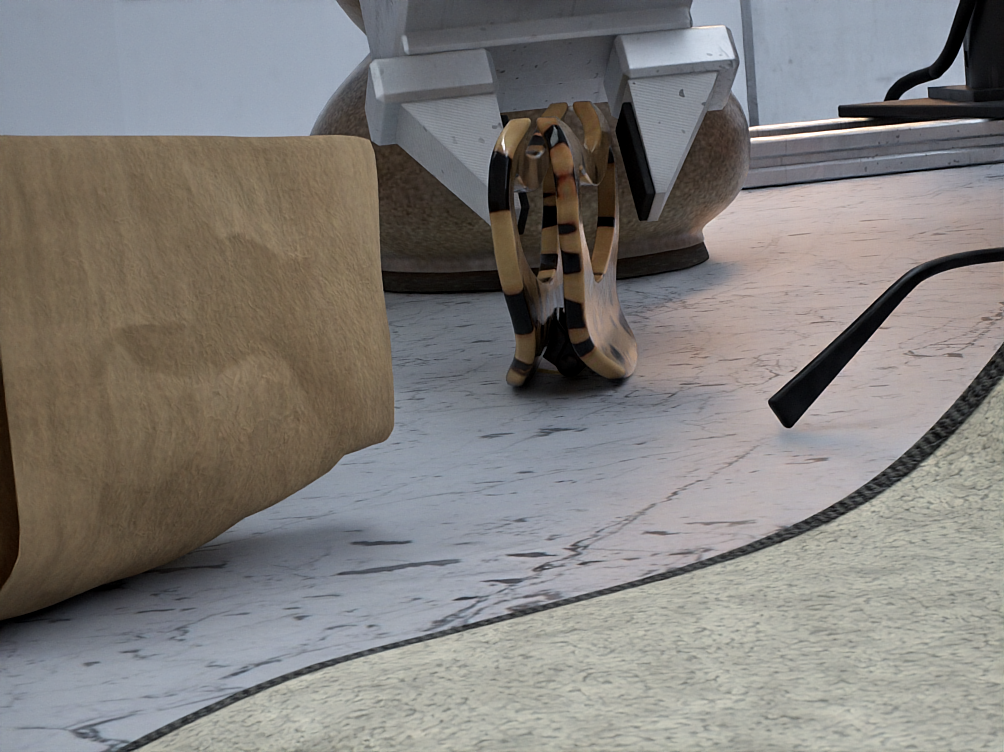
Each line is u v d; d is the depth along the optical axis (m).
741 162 0.742
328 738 0.242
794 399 0.443
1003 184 0.985
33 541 0.319
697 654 0.257
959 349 0.530
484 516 0.389
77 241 0.327
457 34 0.559
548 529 0.375
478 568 0.351
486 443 0.457
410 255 0.732
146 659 0.314
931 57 3.481
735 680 0.246
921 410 0.455
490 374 0.548
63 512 0.322
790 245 0.792
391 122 0.558
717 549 0.351
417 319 0.667
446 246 0.719
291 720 0.251
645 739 0.228
